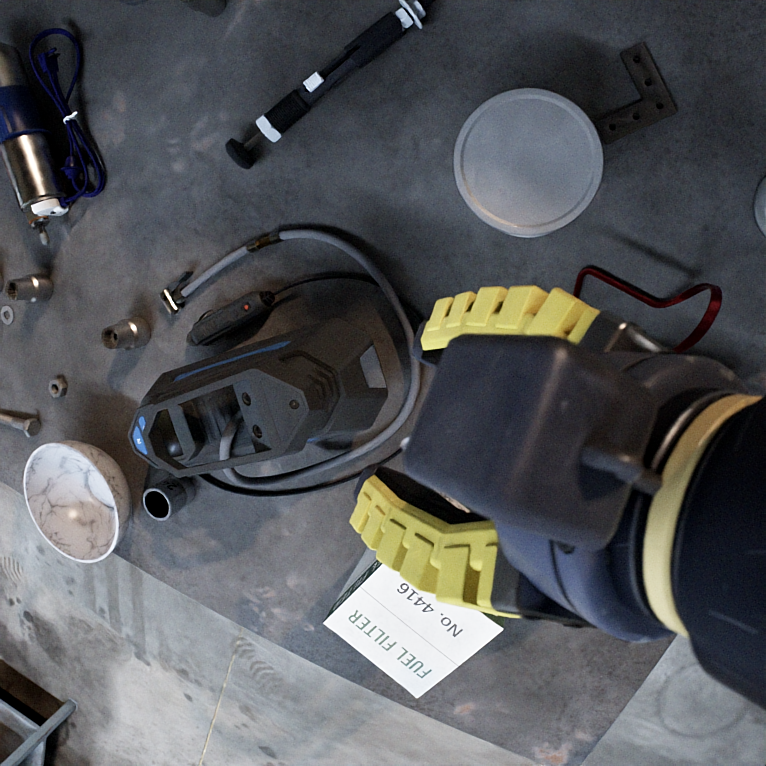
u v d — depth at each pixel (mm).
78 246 538
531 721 521
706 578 59
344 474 513
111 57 487
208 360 448
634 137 395
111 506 590
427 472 75
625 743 1410
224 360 428
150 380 547
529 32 396
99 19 482
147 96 486
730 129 375
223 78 464
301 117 455
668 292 413
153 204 507
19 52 486
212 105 472
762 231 378
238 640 1659
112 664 1851
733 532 57
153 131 491
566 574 82
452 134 429
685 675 1326
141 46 477
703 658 63
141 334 520
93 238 531
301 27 438
